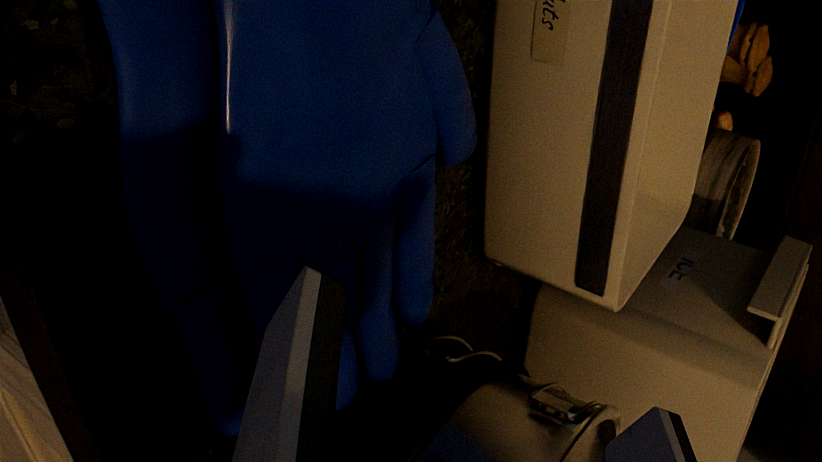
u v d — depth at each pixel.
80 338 0.153
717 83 0.379
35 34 0.116
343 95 0.187
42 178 0.130
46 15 0.116
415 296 0.276
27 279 0.137
